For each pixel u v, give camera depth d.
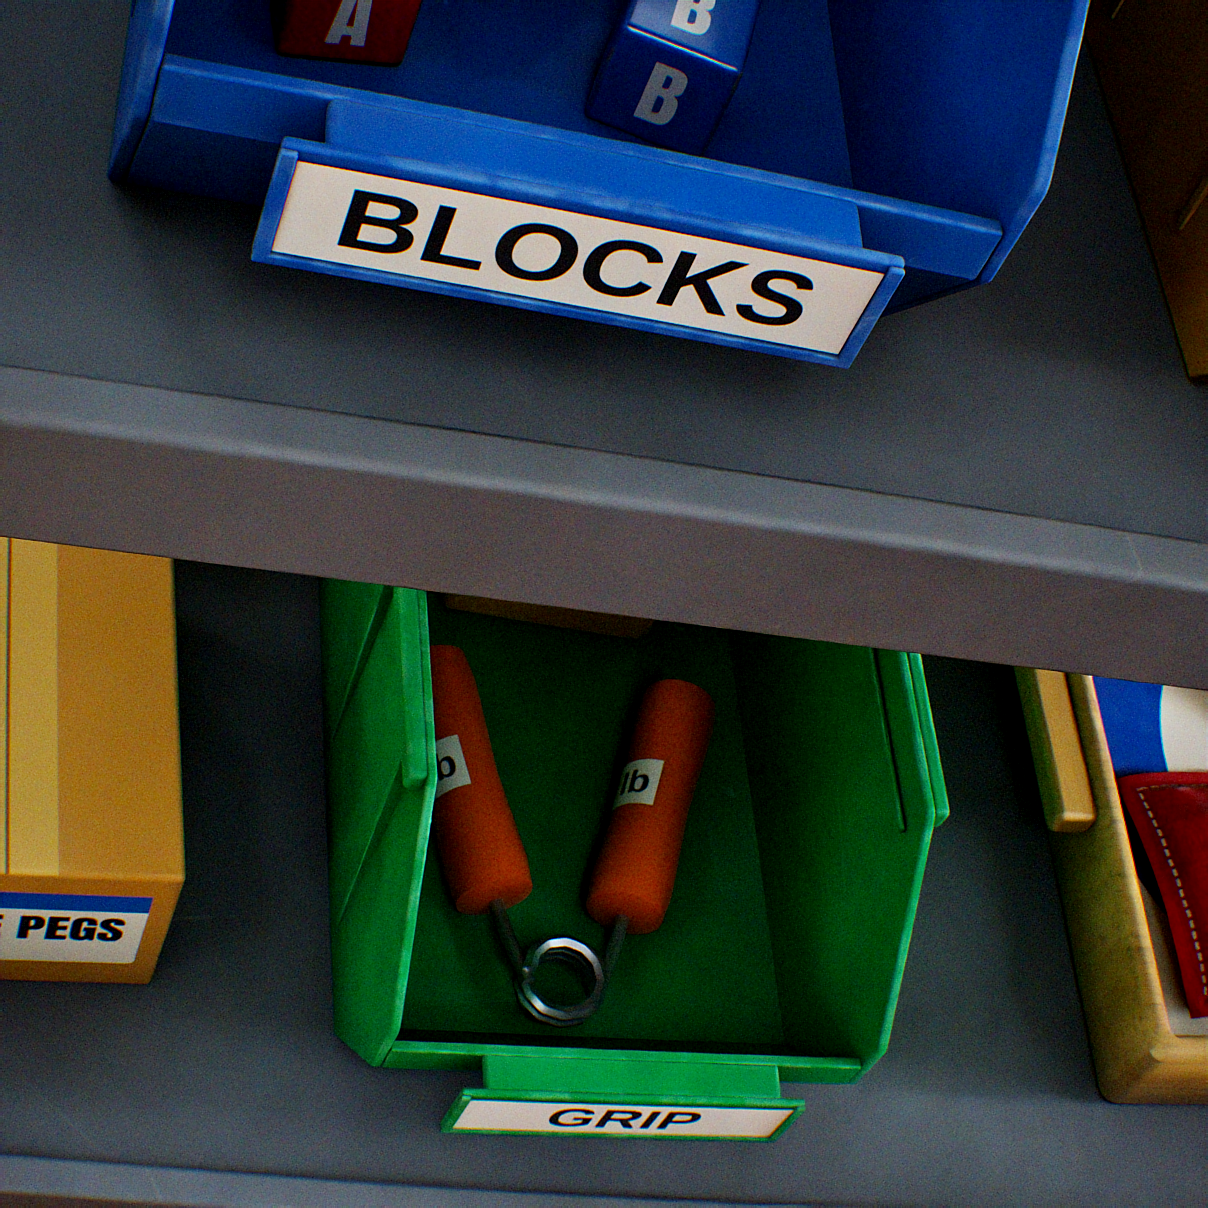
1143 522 0.460
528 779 0.797
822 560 0.424
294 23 0.446
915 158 0.450
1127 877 0.803
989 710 0.878
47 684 0.686
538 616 0.825
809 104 0.492
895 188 0.459
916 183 0.448
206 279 0.423
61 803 0.666
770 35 0.501
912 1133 0.770
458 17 0.475
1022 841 0.849
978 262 0.410
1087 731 0.835
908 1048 0.788
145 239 0.424
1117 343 0.486
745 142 0.479
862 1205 0.750
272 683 0.792
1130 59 0.520
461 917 0.761
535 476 0.404
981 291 0.482
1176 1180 0.790
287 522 0.406
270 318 0.422
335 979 0.734
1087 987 0.813
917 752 0.696
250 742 0.777
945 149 0.436
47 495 0.396
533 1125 0.690
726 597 0.432
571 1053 0.685
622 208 0.380
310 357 0.420
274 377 0.415
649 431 0.434
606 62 0.458
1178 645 0.454
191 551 0.412
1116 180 0.516
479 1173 0.718
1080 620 0.445
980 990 0.809
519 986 0.740
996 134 0.414
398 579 0.422
